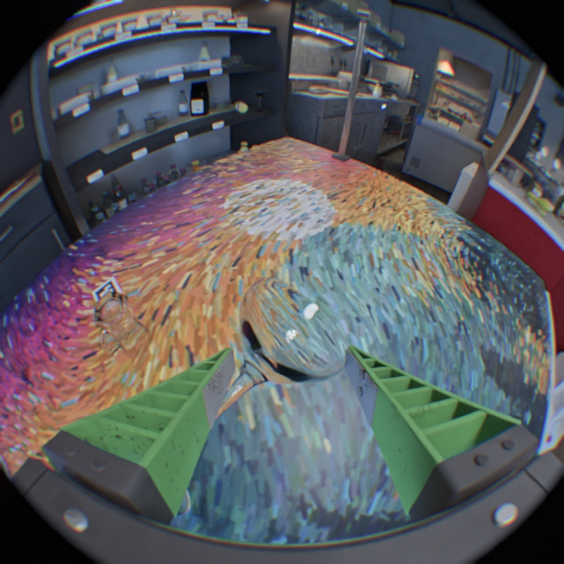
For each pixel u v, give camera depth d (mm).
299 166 814
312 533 199
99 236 535
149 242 526
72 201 622
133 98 874
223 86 1256
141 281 452
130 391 312
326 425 312
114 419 63
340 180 768
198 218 589
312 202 662
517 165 874
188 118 1109
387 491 239
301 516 219
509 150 960
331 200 678
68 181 567
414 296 474
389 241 581
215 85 1208
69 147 746
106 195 953
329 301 454
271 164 811
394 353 390
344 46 1797
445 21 1317
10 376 245
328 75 2032
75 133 728
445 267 541
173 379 96
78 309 391
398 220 648
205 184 702
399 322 432
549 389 299
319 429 308
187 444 68
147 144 843
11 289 594
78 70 487
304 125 1389
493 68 1423
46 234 699
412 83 2168
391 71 2185
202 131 974
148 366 345
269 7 710
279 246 538
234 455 275
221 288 456
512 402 305
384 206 688
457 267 546
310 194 690
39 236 668
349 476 260
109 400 294
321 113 1260
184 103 1083
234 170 768
